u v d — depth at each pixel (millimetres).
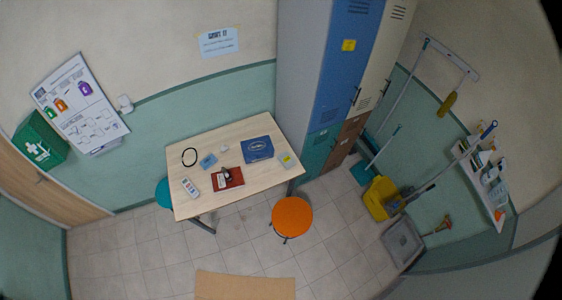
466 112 714
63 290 703
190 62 858
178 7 612
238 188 1035
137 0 491
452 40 632
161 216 1595
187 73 898
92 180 1059
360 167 1921
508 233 319
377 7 519
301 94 947
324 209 1663
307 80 839
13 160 422
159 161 1300
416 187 1311
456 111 791
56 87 484
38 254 620
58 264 860
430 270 833
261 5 766
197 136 1264
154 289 1140
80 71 536
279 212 1228
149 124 1015
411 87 1113
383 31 633
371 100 1070
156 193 1290
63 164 794
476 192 700
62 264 925
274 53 1035
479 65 515
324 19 553
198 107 1106
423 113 1080
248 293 1206
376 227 1510
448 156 934
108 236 1377
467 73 600
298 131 1153
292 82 992
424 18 748
